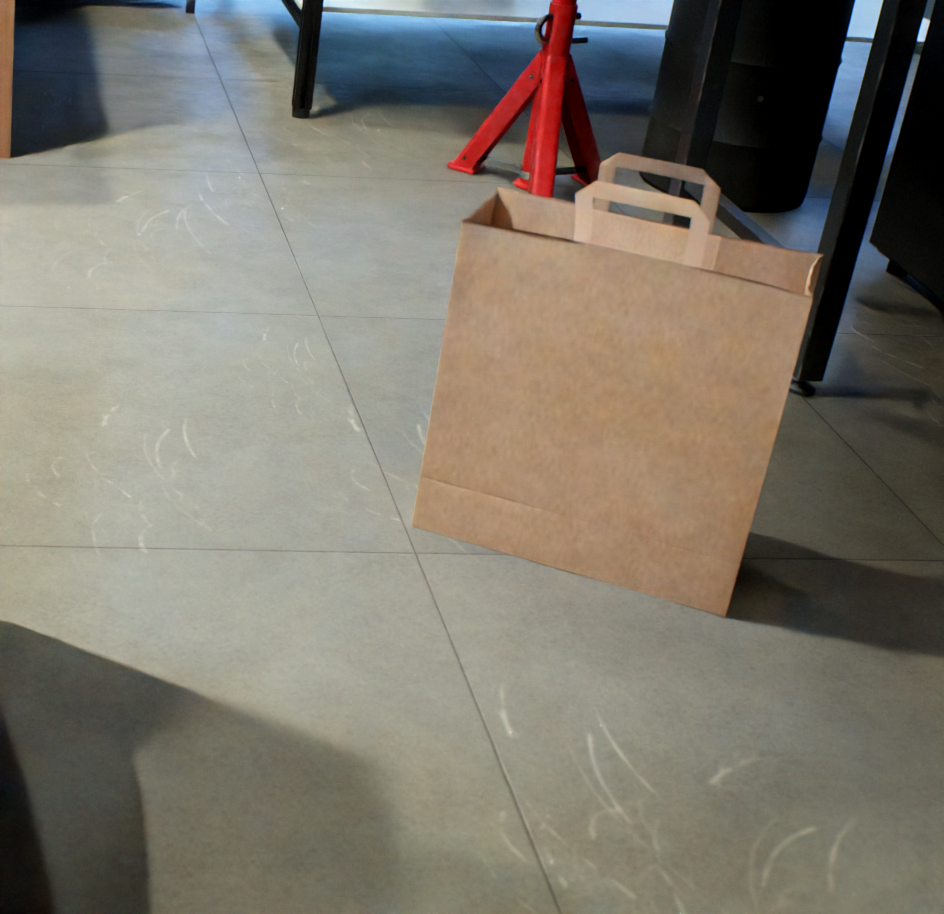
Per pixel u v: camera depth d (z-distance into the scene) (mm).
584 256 1588
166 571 1682
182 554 1714
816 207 2930
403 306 2376
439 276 2495
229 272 2459
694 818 1366
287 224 2671
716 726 1487
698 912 1262
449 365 1694
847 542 1812
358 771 1403
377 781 1392
